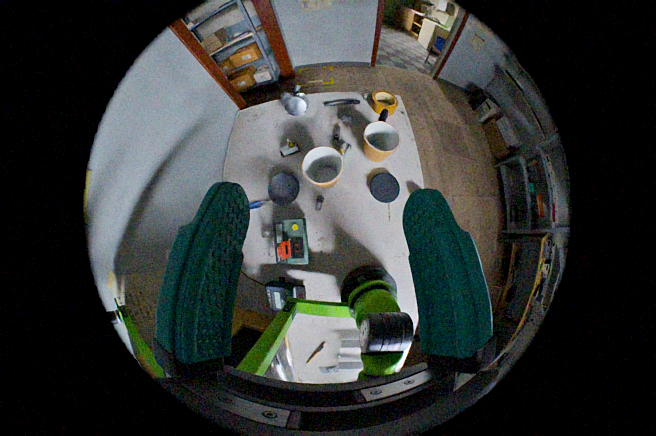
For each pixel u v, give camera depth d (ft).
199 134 1.169
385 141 1.364
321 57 4.046
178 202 0.991
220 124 1.501
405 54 4.433
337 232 1.459
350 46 3.411
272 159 1.588
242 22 1.432
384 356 0.523
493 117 2.931
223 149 1.665
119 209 0.284
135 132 0.323
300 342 1.360
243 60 2.837
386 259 1.395
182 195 1.044
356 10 1.553
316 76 4.498
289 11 1.524
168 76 0.385
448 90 4.048
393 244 1.404
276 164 1.577
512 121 2.027
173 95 0.594
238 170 1.616
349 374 1.240
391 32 4.843
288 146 1.441
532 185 1.519
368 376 0.459
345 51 3.699
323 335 1.354
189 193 1.143
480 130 3.754
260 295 1.455
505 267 3.065
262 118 1.668
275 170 1.571
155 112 0.469
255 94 4.655
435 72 3.704
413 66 4.299
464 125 3.846
